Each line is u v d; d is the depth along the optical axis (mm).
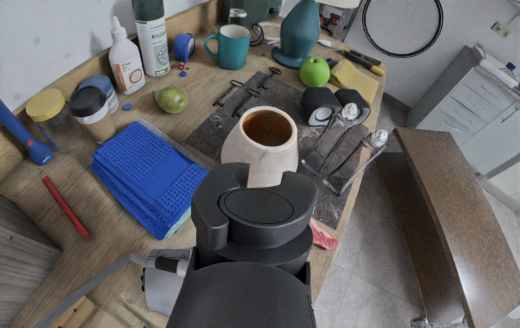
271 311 68
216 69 562
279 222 106
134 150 362
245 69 579
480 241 928
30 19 258
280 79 579
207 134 443
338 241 357
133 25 458
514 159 1401
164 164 357
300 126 495
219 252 99
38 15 266
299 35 532
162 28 428
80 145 384
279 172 344
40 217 298
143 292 278
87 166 364
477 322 691
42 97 303
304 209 122
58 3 284
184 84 514
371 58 717
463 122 1492
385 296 1135
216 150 426
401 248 1318
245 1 601
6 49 248
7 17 226
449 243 897
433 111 1596
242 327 60
